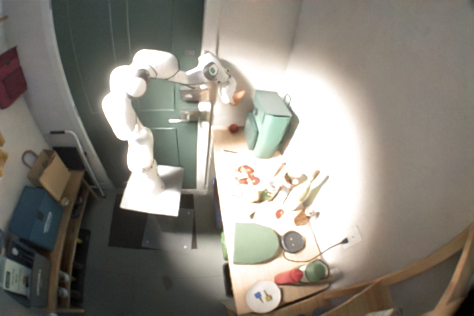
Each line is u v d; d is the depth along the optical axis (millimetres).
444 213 158
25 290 407
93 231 1377
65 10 613
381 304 207
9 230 555
